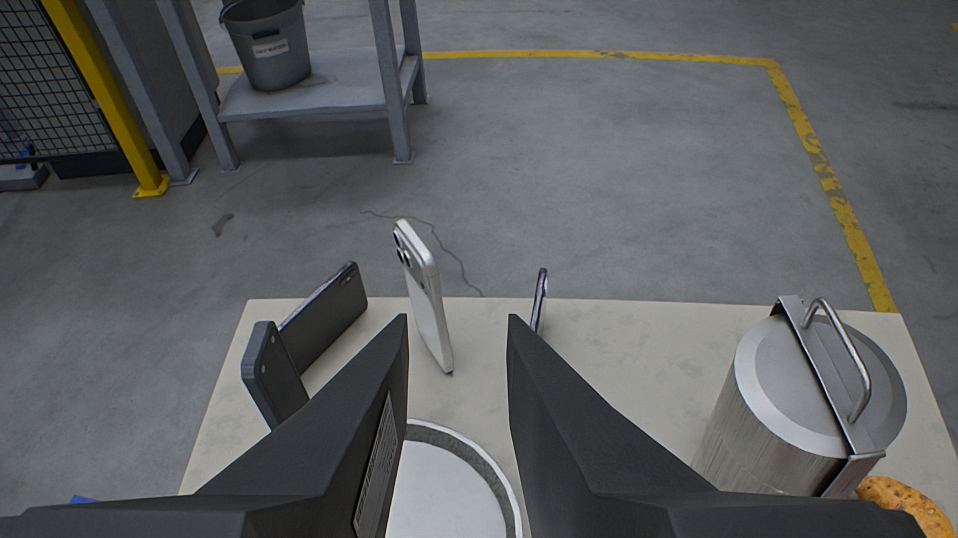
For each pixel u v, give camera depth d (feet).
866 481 1.660
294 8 6.121
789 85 7.772
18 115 6.581
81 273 6.260
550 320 2.176
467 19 9.191
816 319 1.426
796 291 5.590
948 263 5.765
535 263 5.900
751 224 6.134
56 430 5.096
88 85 5.936
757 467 1.381
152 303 5.905
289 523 0.208
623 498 0.222
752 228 6.098
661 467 0.265
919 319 5.356
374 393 0.312
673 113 7.364
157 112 6.304
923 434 1.853
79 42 5.500
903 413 1.275
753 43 8.505
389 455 0.352
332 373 2.092
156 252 6.349
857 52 8.349
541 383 0.325
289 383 1.803
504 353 2.104
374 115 7.599
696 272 5.761
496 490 1.790
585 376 2.036
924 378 1.975
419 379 2.060
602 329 2.144
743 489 1.471
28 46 5.923
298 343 1.997
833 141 6.996
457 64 8.290
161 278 6.105
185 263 6.207
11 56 5.717
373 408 0.309
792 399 1.295
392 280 5.863
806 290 5.595
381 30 5.662
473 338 2.146
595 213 6.285
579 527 0.270
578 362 2.069
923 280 5.637
